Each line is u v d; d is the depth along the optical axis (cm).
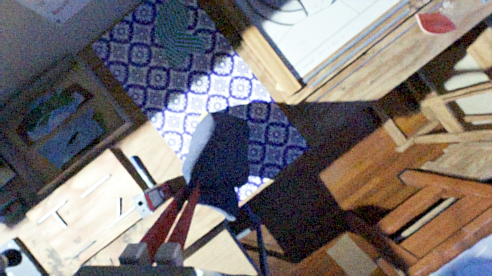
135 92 48.1
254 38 43.8
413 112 134.1
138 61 47.9
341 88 47.6
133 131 48.4
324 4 45.3
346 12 45.3
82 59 47.4
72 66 47.5
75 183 47.0
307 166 136.3
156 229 12.5
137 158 48.6
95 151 47.0
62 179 48.0
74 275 8.7
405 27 47.1
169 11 47.2
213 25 47.5
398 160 135.6
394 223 106.3
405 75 47.4
